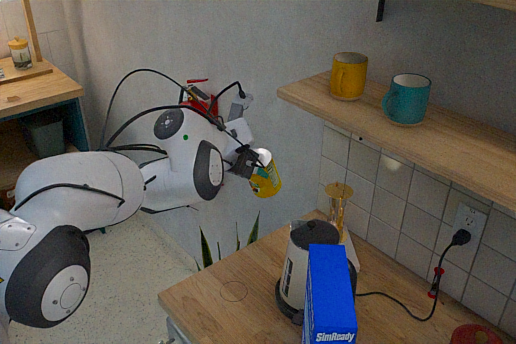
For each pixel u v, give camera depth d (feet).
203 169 2.982
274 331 4.056
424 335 4.023
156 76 7.369
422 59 3.812
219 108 6.310
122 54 8.033
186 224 8.387
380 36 4.038
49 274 1.836
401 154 3.348
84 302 8.272
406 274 4.590
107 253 9.253
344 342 2.884
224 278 4.547
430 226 4.267
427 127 3.536
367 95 3.991
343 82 3.815
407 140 3.383
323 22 4.460
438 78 3.761
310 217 5.287
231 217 7.058
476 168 3.089
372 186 4.631
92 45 8.889
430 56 3.751
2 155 8.871
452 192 3.973
